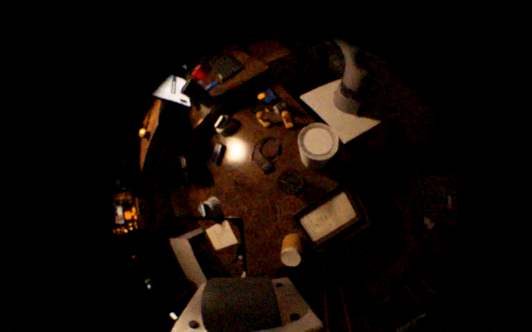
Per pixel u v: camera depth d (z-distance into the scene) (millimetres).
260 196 457
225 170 466
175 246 595
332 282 1234
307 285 1413
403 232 1034
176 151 374
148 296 1426
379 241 1131
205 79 283
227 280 60
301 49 599
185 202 1614
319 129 242
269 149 414
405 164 754
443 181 340
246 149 430
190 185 531
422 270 1001
